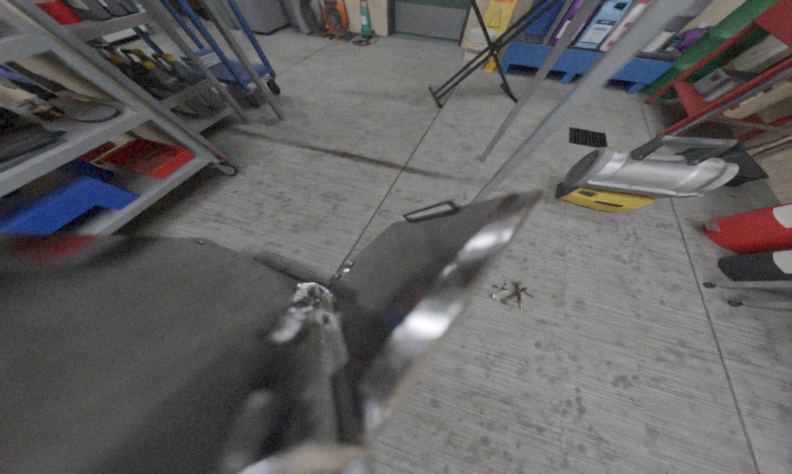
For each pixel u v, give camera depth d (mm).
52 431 103
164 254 351
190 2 2344
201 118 1114
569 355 682
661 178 726
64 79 711
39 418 105
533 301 770
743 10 1166
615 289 802
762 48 1323
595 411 609
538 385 638
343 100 1461
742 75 1249
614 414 606
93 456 103
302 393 222
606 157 752
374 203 990
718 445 577
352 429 172
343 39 2048
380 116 1370
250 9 1851
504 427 585
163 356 174
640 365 672
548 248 888
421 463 544
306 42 1984
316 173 1083
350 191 1025
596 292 794
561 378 648
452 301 216
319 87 1547
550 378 648
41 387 116
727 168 667
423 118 1371
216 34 2029
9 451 91
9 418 100
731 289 814
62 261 212
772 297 802
